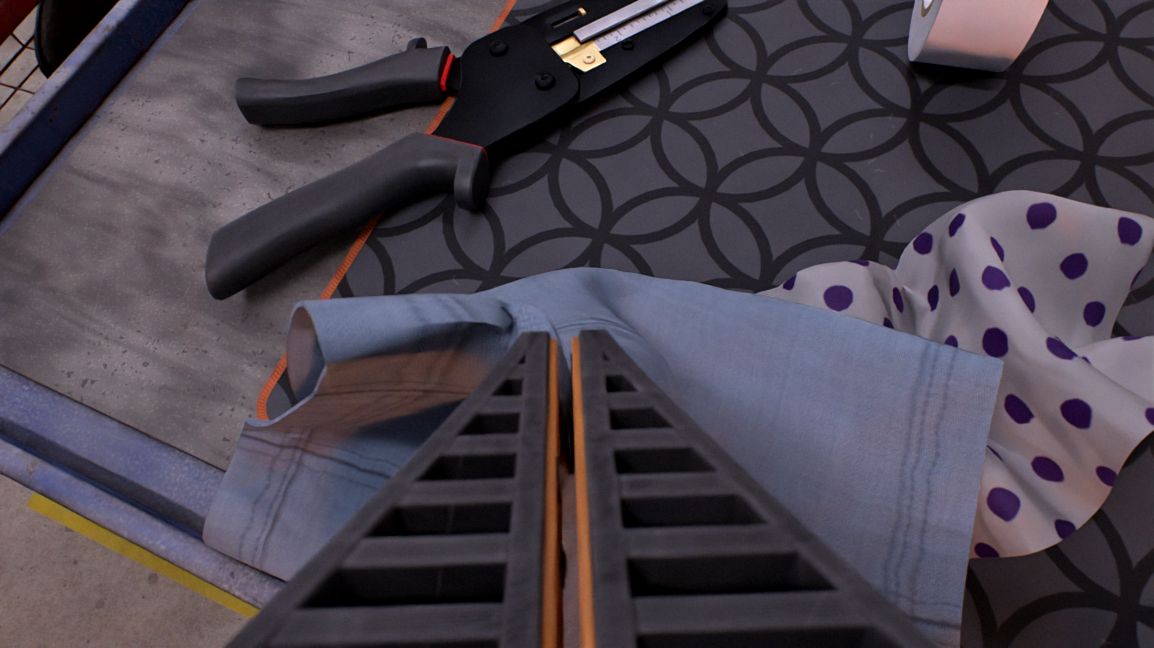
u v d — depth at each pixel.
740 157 0.322
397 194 0.314
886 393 0.222
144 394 0.303
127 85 0.386
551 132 0.338
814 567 0.061
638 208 0.316
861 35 0.345
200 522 0.279
